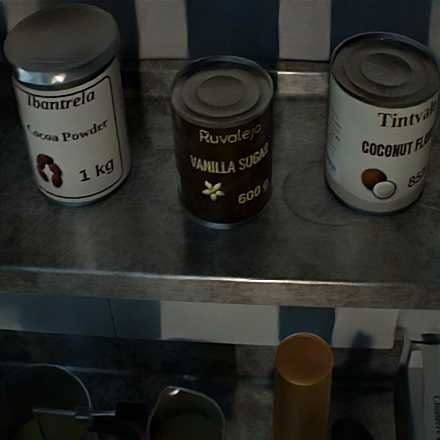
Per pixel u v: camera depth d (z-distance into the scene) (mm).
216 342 1084
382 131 641
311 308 1015
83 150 698
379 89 641
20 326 1114
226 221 702
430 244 675
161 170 765
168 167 767
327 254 677
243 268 673
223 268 675
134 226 717
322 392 900
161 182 754
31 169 781
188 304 1037
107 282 689
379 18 778
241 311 1034
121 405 827
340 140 678
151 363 1168
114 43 666
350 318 1019
